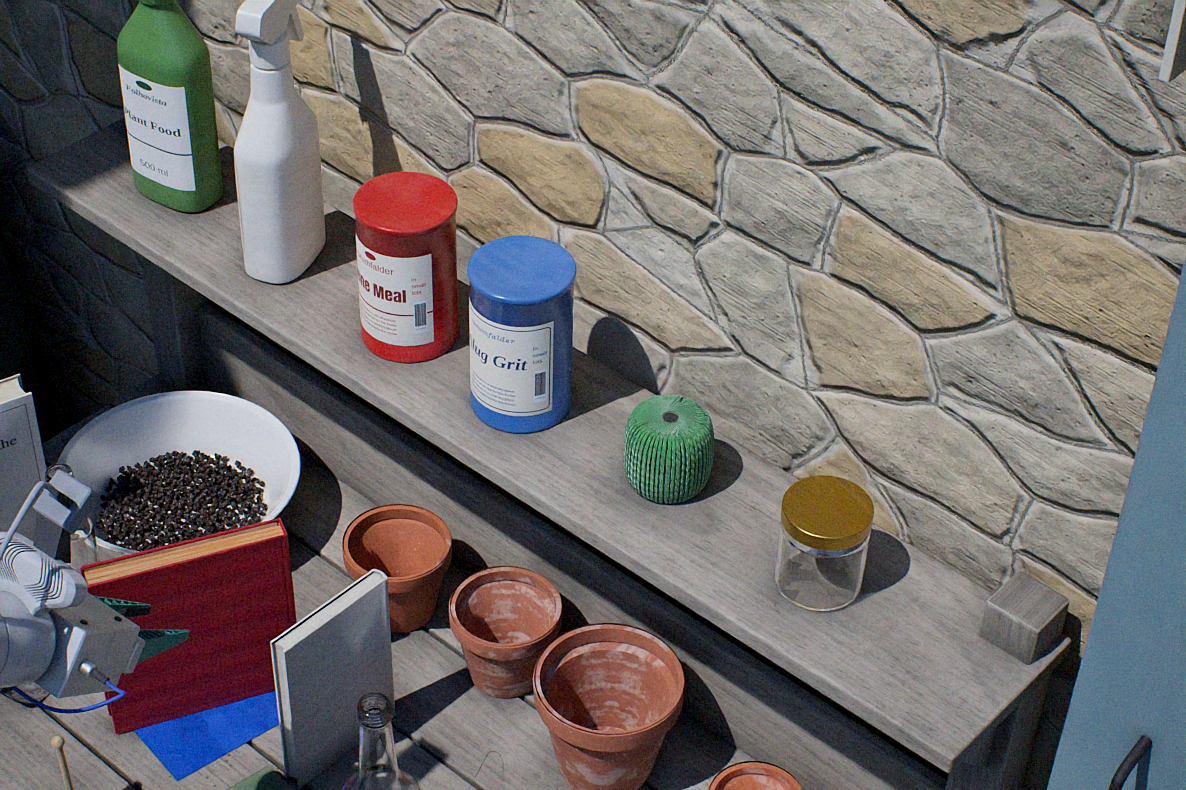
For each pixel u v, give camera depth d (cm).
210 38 217.1
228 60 216.8
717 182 176.0
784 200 171.7
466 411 189.8
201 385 245.3
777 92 166.2
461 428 188.1
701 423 178.6
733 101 170.0
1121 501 162.5
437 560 217.7
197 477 231.6
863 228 167.2
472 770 205.1
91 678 166.3
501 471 184.1
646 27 172.6
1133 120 144.3
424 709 210.8
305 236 202.0
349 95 205.4
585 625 202.9
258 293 201.9
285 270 201.8
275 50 189.1
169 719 208.6
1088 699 164.9
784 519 168.7
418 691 212.6
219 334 237.7
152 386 246.7
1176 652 155.9
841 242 169.6
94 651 164.8
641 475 179.7
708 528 179.3
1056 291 156.7
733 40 166.7
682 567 175.8
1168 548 151.4
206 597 200.1
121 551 215.5
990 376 165.6
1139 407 156.6
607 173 185.0
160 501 228.4
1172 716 159.5
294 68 209.5
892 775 192.8
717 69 169.5
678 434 177.6
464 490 218.6
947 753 161.4
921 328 168.2
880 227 165.8
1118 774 161.1
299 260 202.5
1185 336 140.9
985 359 165.1
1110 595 157.7
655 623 206.8
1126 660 159.9
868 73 158.8
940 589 174.5
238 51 214.7
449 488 220.4
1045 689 174.9
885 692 165.9
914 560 177.0
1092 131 147.1
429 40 192.7
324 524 230.2
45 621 161.5
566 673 203.4
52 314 274.1
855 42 158.1
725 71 169.0
